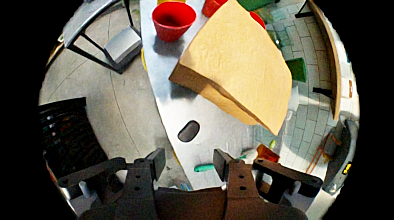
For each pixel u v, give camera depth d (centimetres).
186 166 34.4
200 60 12.8
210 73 14.0
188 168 34.9
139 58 89.0
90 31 40.5
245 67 15.9
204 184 40.6
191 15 16.7
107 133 89.0
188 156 33.8
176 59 25.8
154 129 113.3
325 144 19.4
